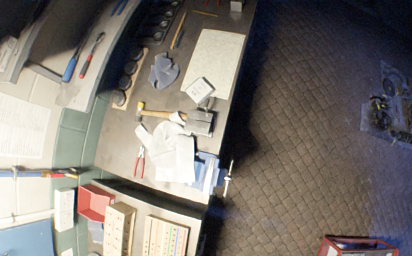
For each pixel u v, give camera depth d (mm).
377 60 1866
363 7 1968
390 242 1635
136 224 811
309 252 1648
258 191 1714
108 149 848
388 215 1674
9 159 298
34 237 378
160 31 890
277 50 1854
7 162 288
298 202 1702
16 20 181
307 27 1894
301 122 1777
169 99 872
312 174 1728
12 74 174
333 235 1666
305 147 1753
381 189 1707
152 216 792
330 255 1510
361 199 1699
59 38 416
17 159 340
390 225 1659
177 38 901
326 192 1710
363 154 1747
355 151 1750
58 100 496
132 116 864
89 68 506
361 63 1855
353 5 1964
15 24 185
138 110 835
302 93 1807
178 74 885
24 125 361
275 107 1790
